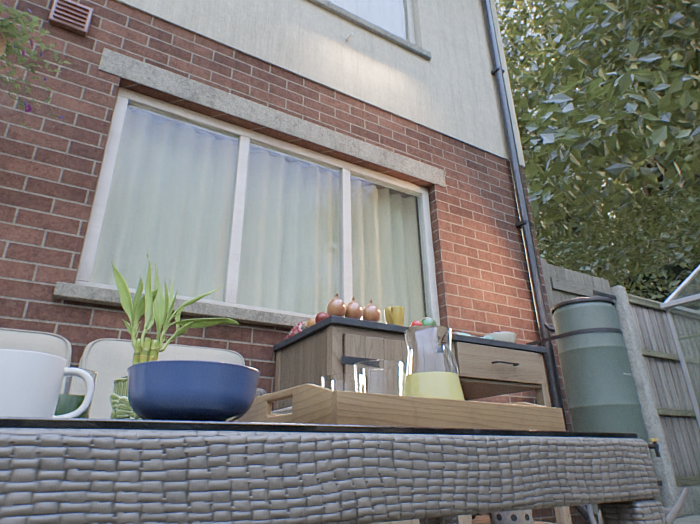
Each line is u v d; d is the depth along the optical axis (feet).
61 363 1.699
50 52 7.306
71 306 6.254
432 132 11.506
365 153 10.042
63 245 6.459
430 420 2.108
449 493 1.682
